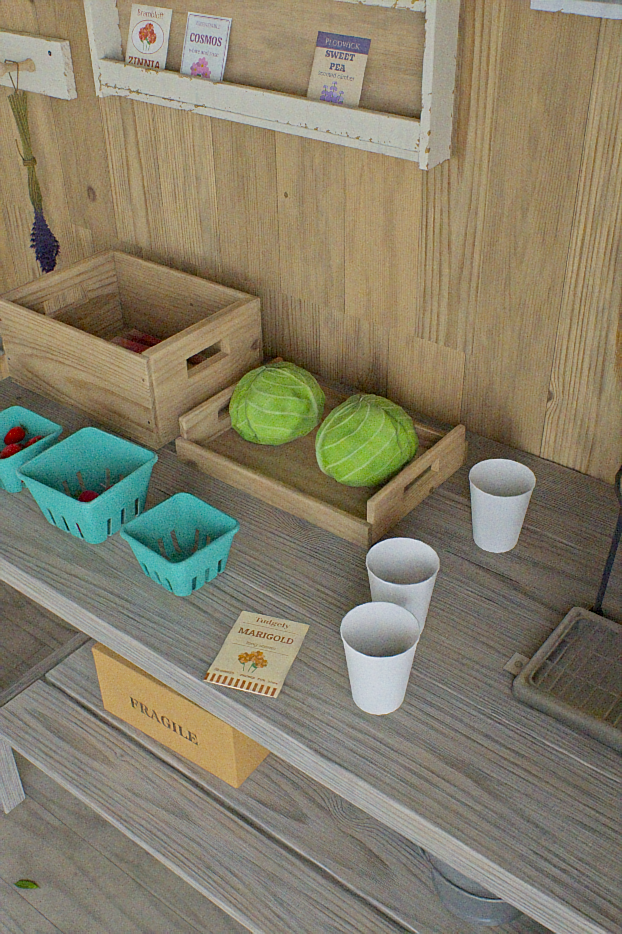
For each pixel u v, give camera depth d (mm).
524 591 1167
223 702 1049
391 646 1038
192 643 1107
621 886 858
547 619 1128
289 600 1161
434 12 1111
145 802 1558
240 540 1253
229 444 1419
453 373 1425
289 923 1391
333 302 1506
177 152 1563
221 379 1482
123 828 1524
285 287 1555
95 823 1822
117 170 1672
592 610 1123
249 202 1517
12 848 1782
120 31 1498
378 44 1235
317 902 1416
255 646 1097
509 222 1254
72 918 1671
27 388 1570
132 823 1528
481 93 1195
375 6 1213
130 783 1588
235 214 1548
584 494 1319
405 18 1195
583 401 1310
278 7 1301
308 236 1475
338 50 1266
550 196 1202
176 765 1616
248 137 1457
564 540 1242
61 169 1764
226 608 1152
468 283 1336
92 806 1563
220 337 1446
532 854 885
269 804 1551
